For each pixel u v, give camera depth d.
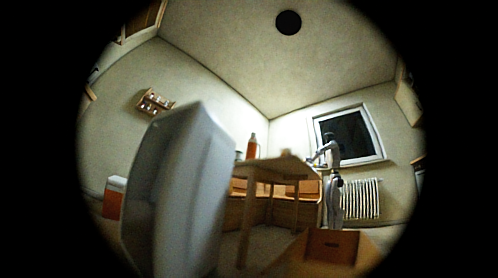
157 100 0.949
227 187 0.549
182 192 0.271
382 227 0.503
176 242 0.204
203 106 0.366
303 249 0.374
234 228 0.980
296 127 2.256
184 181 0.284
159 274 0.112
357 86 1.322
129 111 0.714
